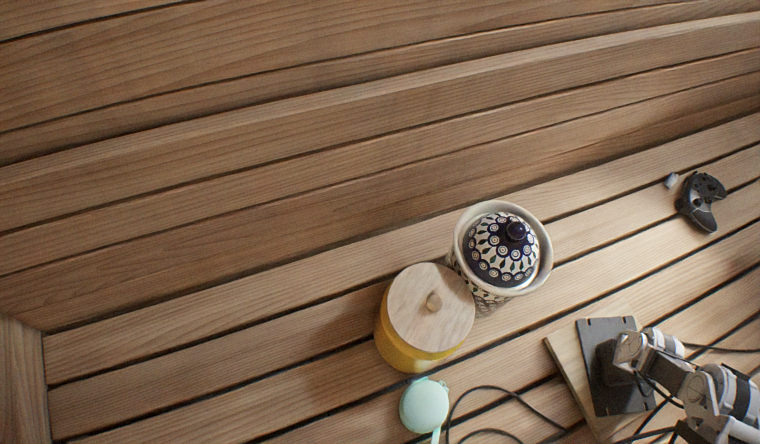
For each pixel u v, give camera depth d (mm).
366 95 519
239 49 432
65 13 331
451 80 554
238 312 819
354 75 526
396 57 527
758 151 1211
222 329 802
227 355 780
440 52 549
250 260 840
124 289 747
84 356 743
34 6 315
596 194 1055
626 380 759
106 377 732
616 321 873
